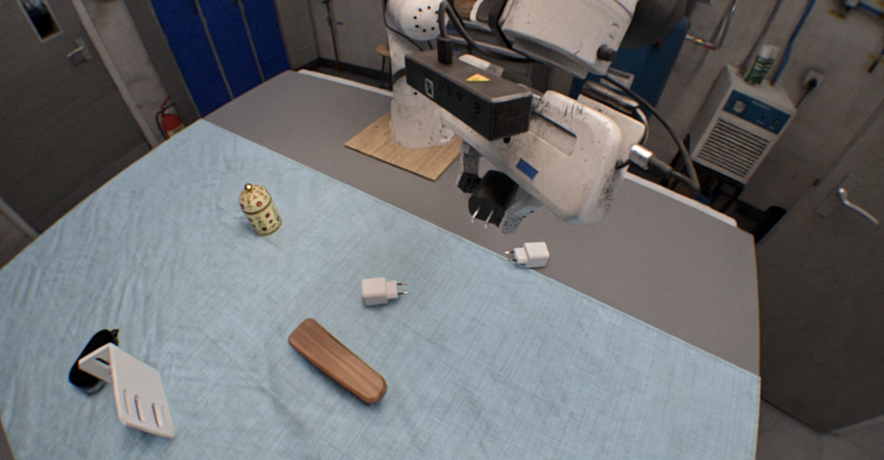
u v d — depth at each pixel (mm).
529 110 188
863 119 1218
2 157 1296
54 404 410
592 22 193
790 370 1055
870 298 710
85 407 417
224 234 671
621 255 654
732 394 464
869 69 1050
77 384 403
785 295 923
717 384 477
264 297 579
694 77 1692
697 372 493
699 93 1733
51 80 1397
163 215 705
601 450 426
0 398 394
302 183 773
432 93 231
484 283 609
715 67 1584
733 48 1461
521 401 477
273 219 656
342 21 2784
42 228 1644
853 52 1083
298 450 422
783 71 1367
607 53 200
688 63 1661
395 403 473
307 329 497
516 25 214
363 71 3091
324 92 1071
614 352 523
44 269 589
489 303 583
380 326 552
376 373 460
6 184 1362
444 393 484
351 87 1091
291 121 955
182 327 530
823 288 813
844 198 623
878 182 568
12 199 1419
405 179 786
